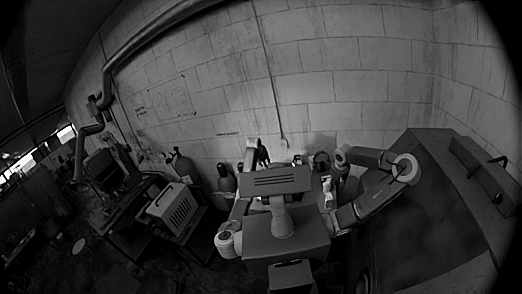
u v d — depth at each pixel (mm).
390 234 749
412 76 806
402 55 764
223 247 579
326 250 471
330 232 537
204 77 1402
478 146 265
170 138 1974
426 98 828
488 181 182
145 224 2292
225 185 1773
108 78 1579
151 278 1639
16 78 728
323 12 827
